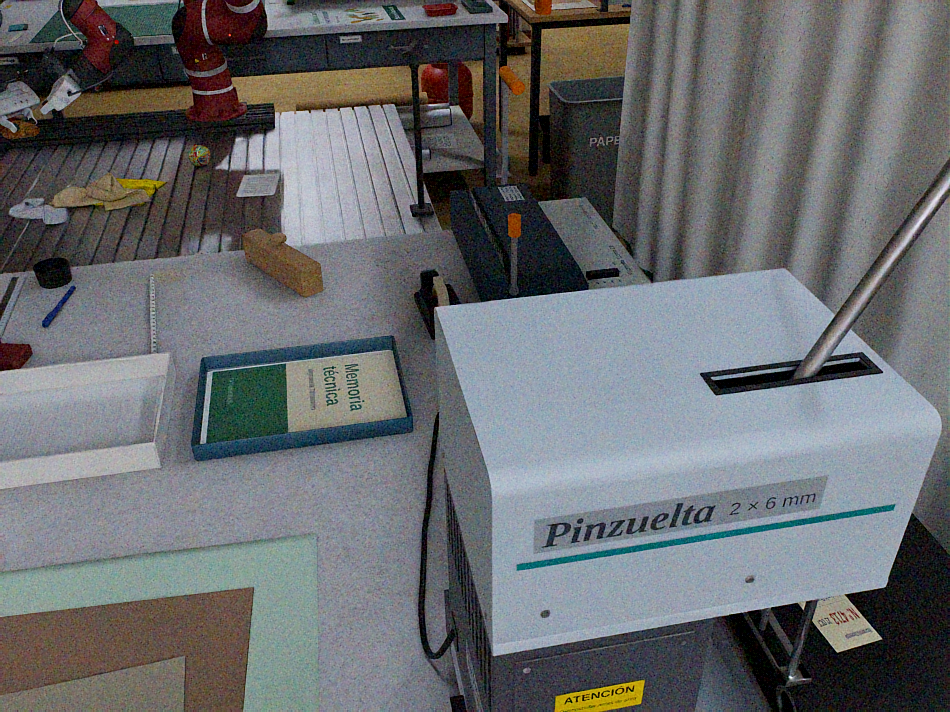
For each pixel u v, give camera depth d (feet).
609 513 1.797
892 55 3.275
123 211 7.975
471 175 14.823
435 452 4.094
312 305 5.295
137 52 11.324
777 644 2.544
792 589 2.062
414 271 5.644
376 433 4.194
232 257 5.855
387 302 5.311
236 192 8.307
